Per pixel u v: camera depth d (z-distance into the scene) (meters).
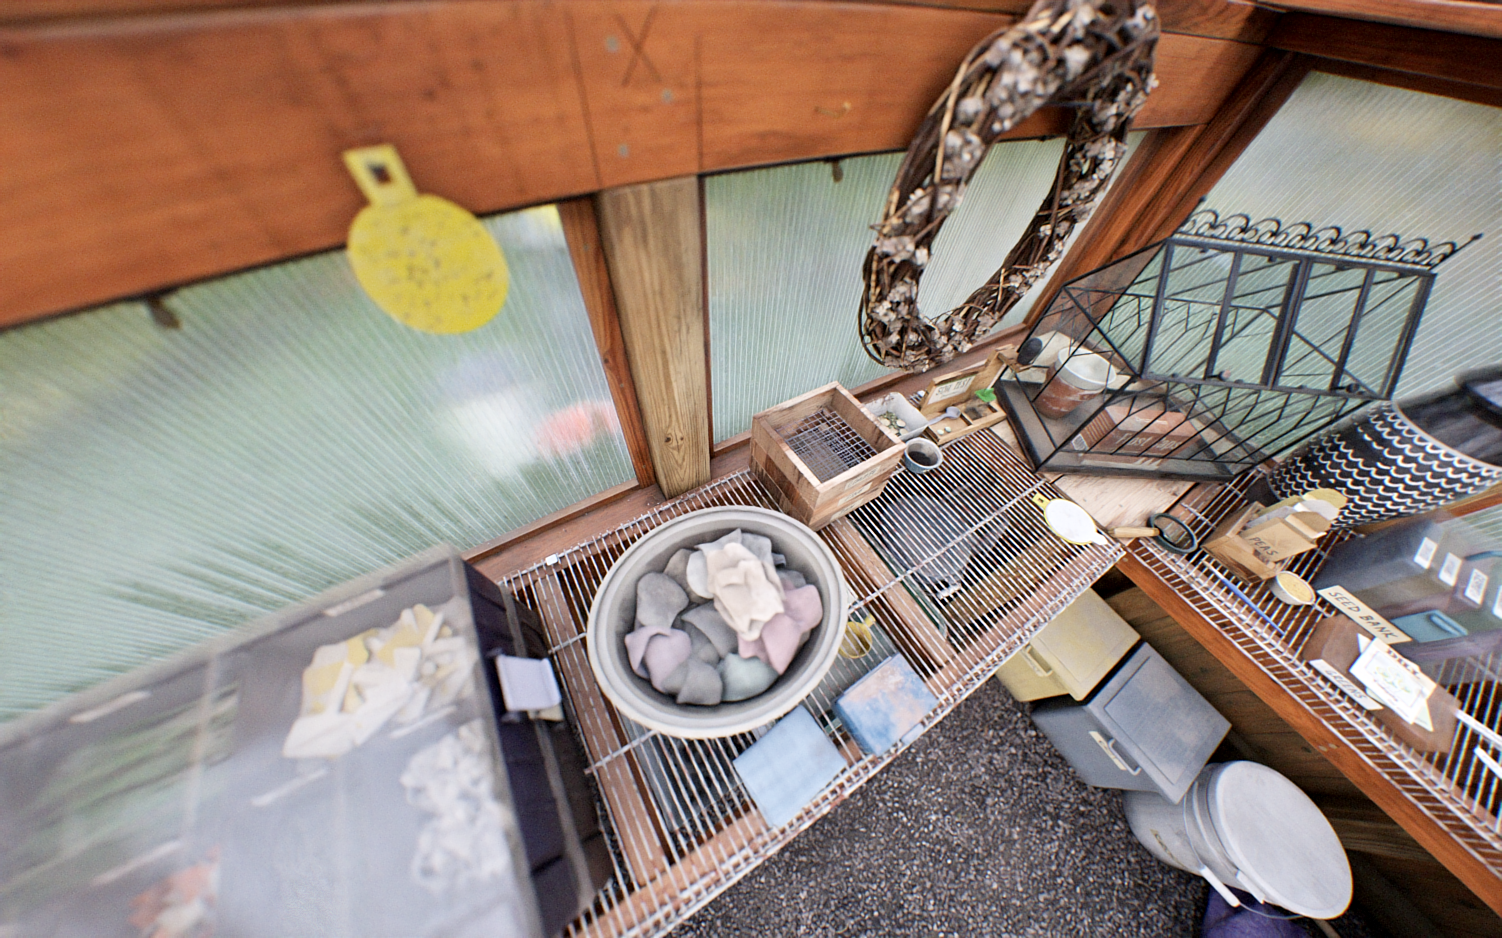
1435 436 0.507
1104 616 1.127
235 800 0.280
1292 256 0.490
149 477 0.323
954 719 1.218
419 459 0.462
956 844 1.038
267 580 0.463
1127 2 0.339
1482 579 0.495
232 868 0.259
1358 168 0.591
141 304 0.228
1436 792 0.476
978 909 0.959
